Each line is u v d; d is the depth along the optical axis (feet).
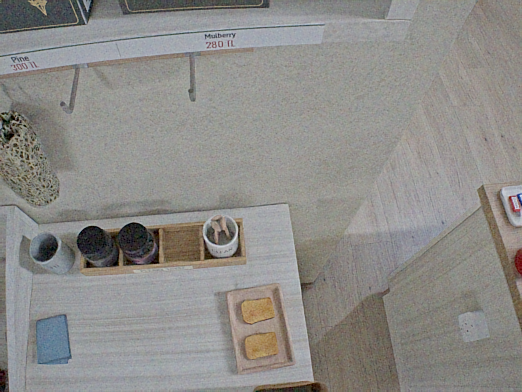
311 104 1.918
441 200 6.289
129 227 2.469
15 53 0.725
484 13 8.515
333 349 5.239
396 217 6.144
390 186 6.391
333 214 3.242
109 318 2.512
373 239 5.975
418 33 1.550
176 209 2.834
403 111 2.041
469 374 3.305
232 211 2.881
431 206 6.238
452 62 7.715
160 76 1.634
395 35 0.809
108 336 2.458
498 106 7.229
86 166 2.191
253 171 2.454
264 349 2.400
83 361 2.377
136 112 1.825
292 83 1.767
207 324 2.516
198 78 1.674
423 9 1.436
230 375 2.373
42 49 0.729
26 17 0.713
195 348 2.444
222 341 2.469
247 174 2.480
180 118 1.906
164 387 2.327
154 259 2.680
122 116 1.838
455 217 6.154
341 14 0.773
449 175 6.504
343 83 1.799
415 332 4.477
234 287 2.631
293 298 2.604
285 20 0.761
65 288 2.592
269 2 0.763
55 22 0.735
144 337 2.465
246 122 1.995
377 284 5.659
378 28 0.788
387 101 1.951
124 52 0.770
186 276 2.658
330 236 3.741
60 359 2.350
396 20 0.772
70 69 1.451
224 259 2.598
